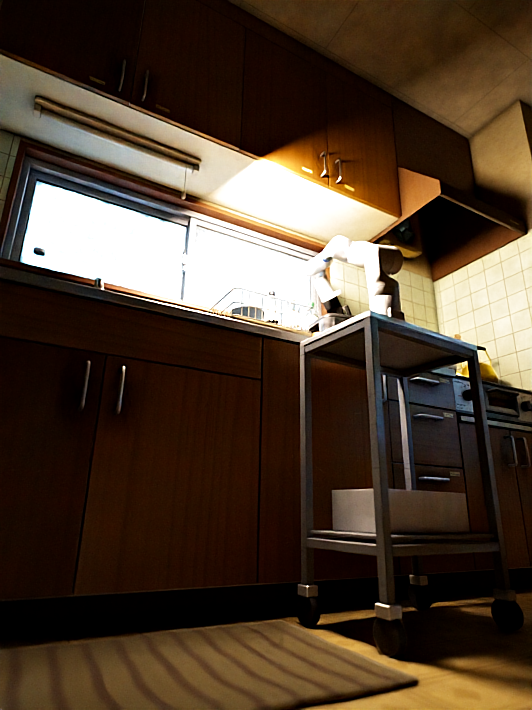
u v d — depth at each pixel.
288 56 2.098
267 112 1.926
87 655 0.825
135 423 1.124
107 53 1.610
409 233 2.667
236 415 1.264
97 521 1.024
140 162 1.872
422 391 1.654
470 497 1.623
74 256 1.835
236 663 0.806
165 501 1.108
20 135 1.748
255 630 1.013
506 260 2.339
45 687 0.683
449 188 2.026
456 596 1.537
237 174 1.927
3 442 0.978
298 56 2.134
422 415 1.570
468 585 1.598
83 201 1.919
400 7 2.011
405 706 0.660
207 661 0.806
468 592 1.589
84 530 1.006
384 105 2.371
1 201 1.649
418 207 2.093
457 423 1.698
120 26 1.671
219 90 1.825
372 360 1.074
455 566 1.500
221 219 2.165
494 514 1.178
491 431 1.781
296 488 1.293
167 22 1.790
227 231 2.185
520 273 2.256
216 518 1.157
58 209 1.857
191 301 1.985
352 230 2.295
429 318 2.644
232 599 1.190
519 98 2.438
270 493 1.249
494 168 2.509
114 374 1.133
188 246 2.055
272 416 1.320
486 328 2.376
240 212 2.183
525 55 2.209
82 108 1.623
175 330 1.246
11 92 1.566
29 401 1.024
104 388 1.112
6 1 1.473
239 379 1.300
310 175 1.948
